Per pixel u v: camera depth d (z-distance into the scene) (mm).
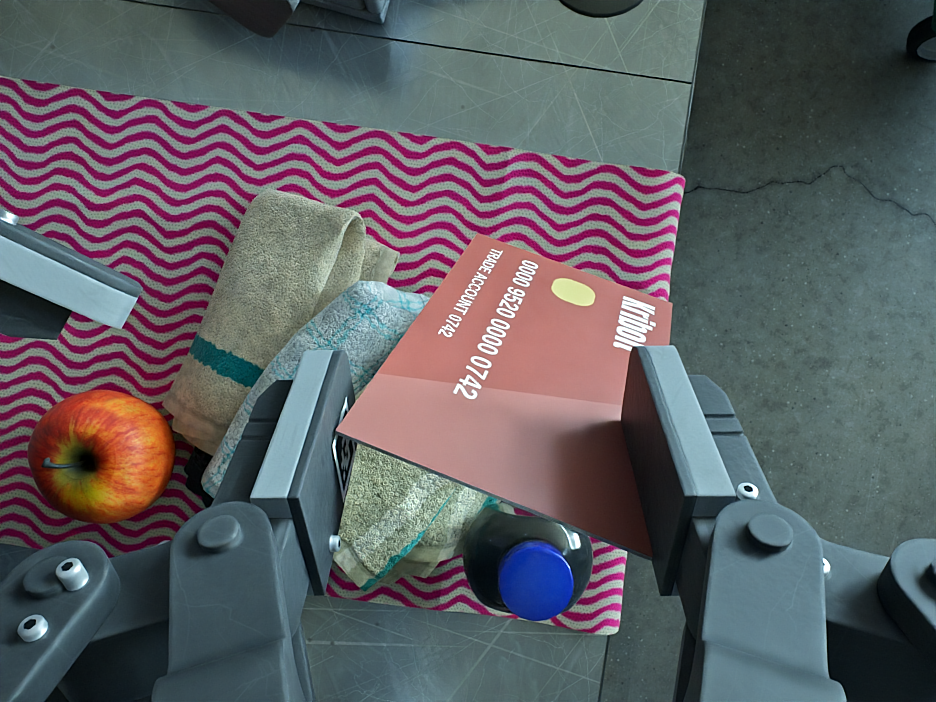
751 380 1395
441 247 398
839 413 1394
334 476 108
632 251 394
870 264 1392
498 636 400
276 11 100
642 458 109
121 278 93
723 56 1392
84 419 339
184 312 400
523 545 323
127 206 398
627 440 121
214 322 371
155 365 400
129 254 400
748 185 1393
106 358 400
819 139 1392
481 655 401
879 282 1392
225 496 94
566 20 398
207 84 400
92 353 400
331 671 401
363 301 338
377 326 341
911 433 1393
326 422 103
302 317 363
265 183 399
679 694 84
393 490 336
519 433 117
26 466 401
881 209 1392
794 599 72
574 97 398
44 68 401
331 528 106
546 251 398
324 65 399
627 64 398
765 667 61
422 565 385
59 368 401
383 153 398
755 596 73
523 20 398
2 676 68
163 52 400
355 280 369
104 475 339
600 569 395
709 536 85
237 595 75
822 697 59
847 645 76
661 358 110
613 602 397
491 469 109
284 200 375
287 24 401
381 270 374
